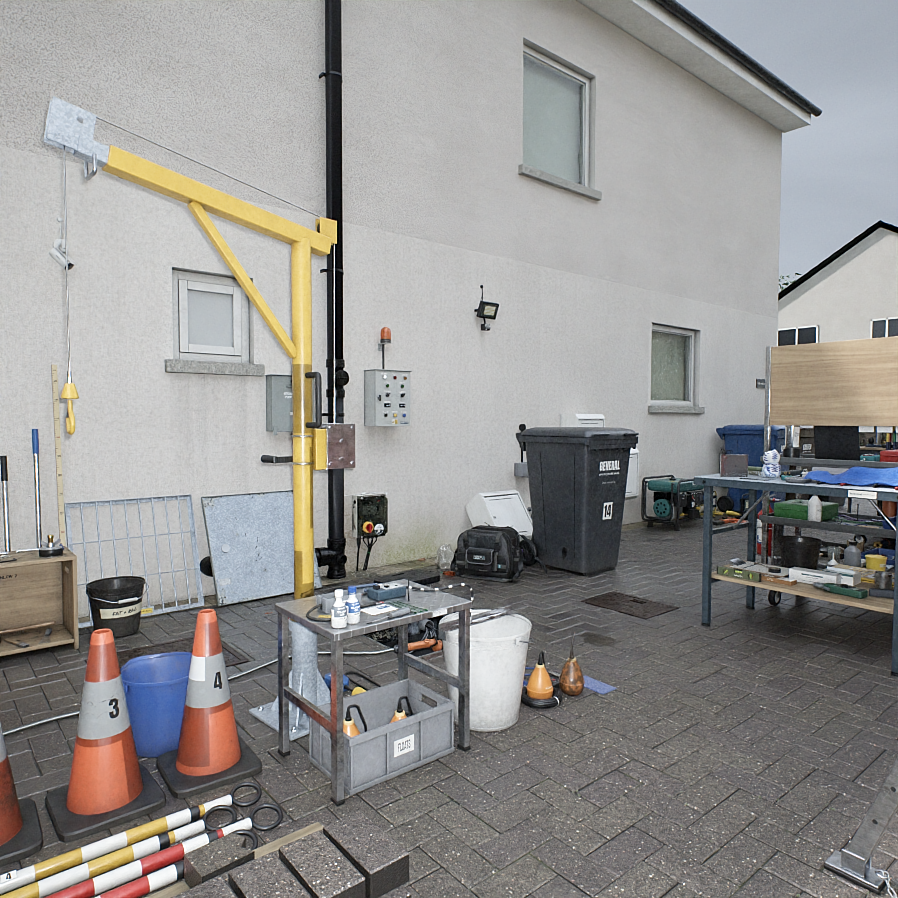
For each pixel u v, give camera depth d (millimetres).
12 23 3302
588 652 3080
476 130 5304
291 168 4292
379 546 4843
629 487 6451
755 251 8403
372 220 4704
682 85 7192
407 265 4915
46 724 2343
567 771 2035
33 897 1473
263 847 1553
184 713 2006
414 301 4969
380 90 4707
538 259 5825
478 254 5364
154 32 3729
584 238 6220
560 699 2503
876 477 3096
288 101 4261
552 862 1618
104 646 1819
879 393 3383
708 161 7595
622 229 6594
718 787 1948
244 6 4054
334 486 4453
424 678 2765
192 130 3882
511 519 5202
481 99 5327
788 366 3731
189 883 1418
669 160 7084
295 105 4294
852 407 3482
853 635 3337
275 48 4192
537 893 1513
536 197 5780
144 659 2299
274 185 4221
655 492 6667
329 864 1319
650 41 6664
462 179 5228
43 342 3435
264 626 3449
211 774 1966
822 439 3649
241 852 1445
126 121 3652
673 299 7229
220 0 3959
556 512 4683
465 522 5376
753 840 1702
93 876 1554
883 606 2886
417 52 4903
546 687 2505
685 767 2060
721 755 2133
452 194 5168
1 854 1609
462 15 5168
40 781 1977
